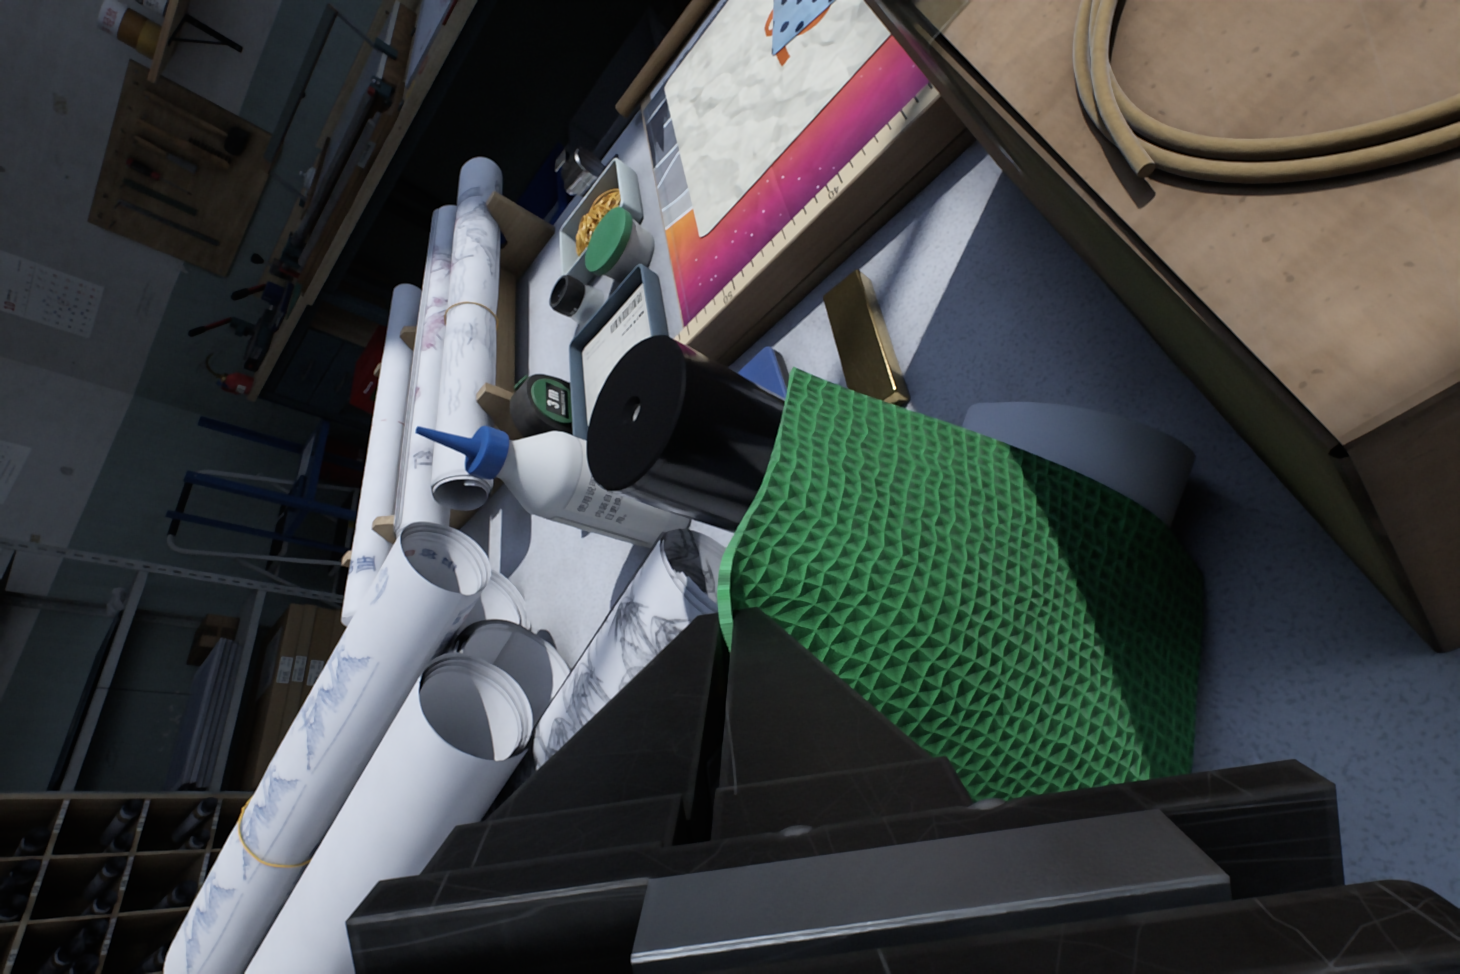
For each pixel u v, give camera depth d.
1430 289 0.084
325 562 3.194
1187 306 0.107
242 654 2.784
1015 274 0.367
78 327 3.089
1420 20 0.093
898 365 0.404
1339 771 0.223
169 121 2.494
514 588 0.667
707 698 0.104
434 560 0.554
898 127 0.405
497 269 0.827
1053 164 0.132
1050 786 0.195
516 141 2.791
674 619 0.368
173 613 3.041
